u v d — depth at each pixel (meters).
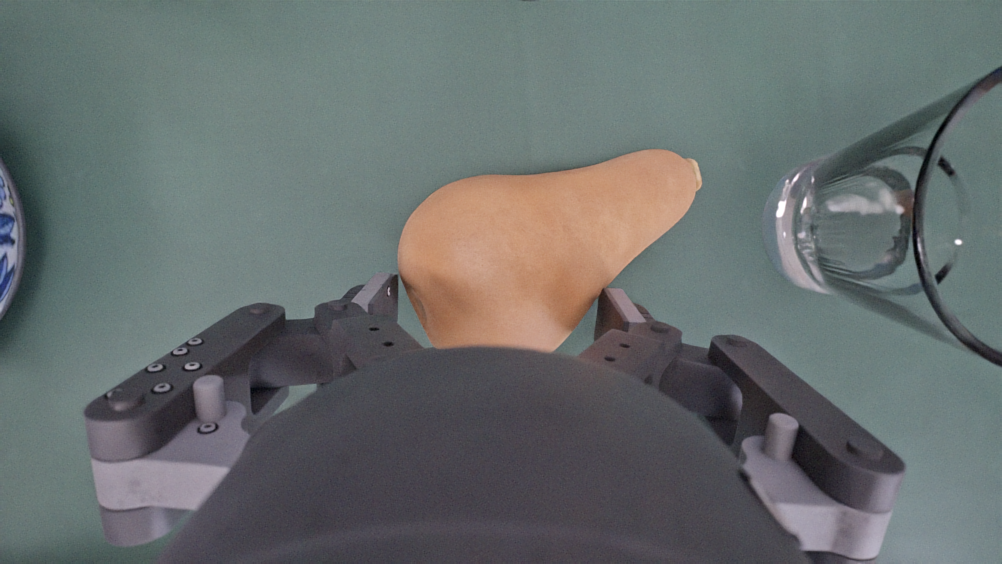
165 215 0.208
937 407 0.238
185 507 0.089
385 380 0.053
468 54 0.212
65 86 0.202
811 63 0.222
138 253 0.209
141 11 0.202
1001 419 0.241
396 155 0.213
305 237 0.213
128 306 0.210
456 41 0.211
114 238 0.208
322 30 0.207
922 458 0.240
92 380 0.211
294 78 0.208
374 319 0.121
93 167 0.205
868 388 0.235
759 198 0.225
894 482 0.085
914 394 0.237
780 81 0.221
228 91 0.206
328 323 0.130
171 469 0.087
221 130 0.207
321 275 0.214
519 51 0.213
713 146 0.222
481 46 0.212
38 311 0.208
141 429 0.086
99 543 0.217
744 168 0.223
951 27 0.225
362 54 0.209
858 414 0.236
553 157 0.217
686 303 0.226
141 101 0.204
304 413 0.054
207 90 0.206
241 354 0.115
